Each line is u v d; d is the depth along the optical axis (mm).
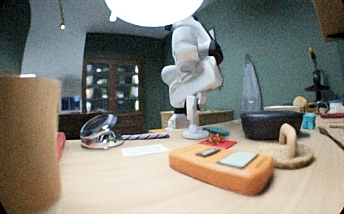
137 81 3350
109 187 143
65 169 170
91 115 1097
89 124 352
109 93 3024
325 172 97
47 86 75
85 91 2755
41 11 1588
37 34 2256
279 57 1459
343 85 759
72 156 231
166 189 146
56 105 93
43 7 1515
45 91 74
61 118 966
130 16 224
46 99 75
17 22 1050
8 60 1067
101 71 2959
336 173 83
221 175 138
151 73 3902
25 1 1045
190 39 473
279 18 1333
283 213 72
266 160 138
